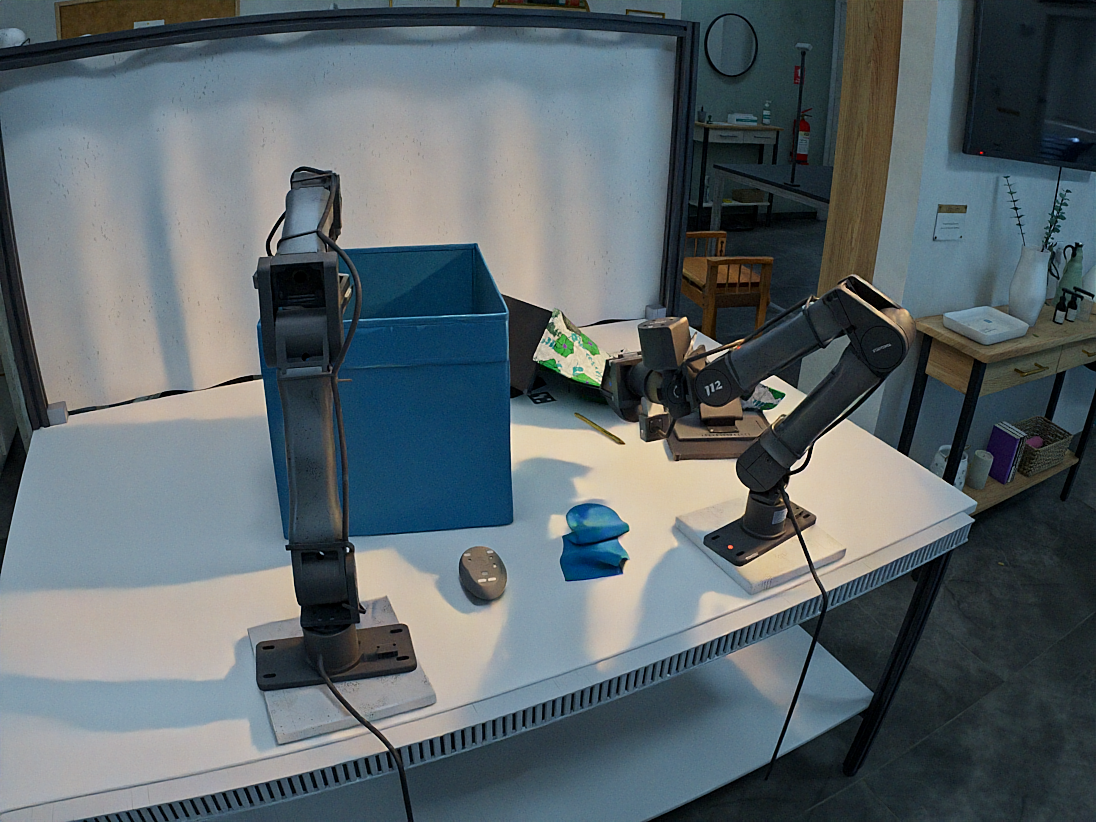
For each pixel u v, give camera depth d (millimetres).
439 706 831
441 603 991
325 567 802
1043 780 1471
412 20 1373
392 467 1073
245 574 1019
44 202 1237
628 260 1896
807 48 3197
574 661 904
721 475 1298
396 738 788
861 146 2127
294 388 804
